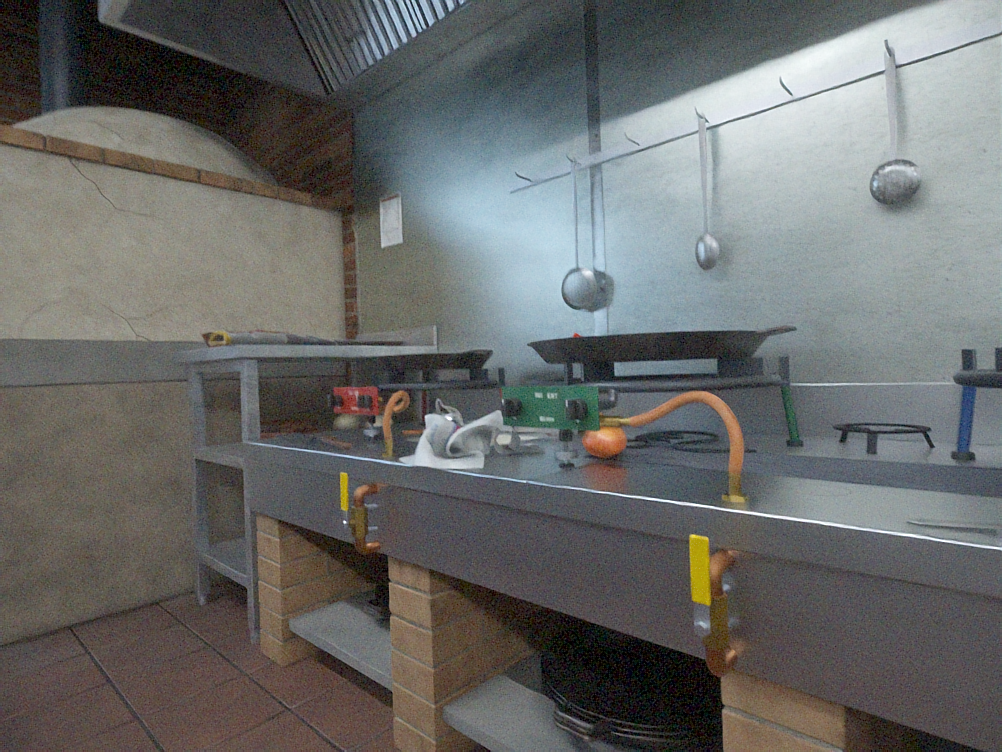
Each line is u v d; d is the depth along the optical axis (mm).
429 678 1119
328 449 1367
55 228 1864
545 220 1834
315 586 1626
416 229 2283
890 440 1193
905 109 1181
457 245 2121
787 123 1337
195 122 3402
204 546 2007
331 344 1908
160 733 1283
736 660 683
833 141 1273
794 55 1324
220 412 2227
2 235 1767
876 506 665
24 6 2829
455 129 2115
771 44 1357
